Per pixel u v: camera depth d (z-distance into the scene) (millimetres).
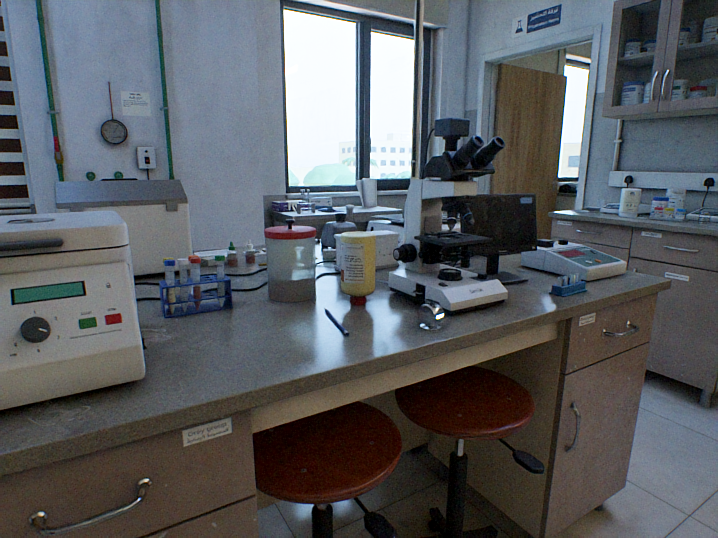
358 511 1538
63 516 579
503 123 4030
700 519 1488
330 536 1045
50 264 640
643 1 2440
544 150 4415
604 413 1313
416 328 910
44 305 616
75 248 654
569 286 1146
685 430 2004
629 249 2405
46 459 529
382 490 1639
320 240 1811
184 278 1023
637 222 2307
